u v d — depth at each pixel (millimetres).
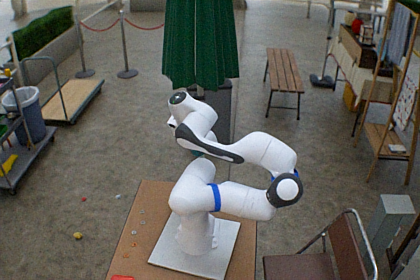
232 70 1846
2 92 2249
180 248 1367
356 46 3043
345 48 3420
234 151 1128
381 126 2877
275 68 3582
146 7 7294
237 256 1347
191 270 1277
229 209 1121
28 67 4052
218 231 1432
